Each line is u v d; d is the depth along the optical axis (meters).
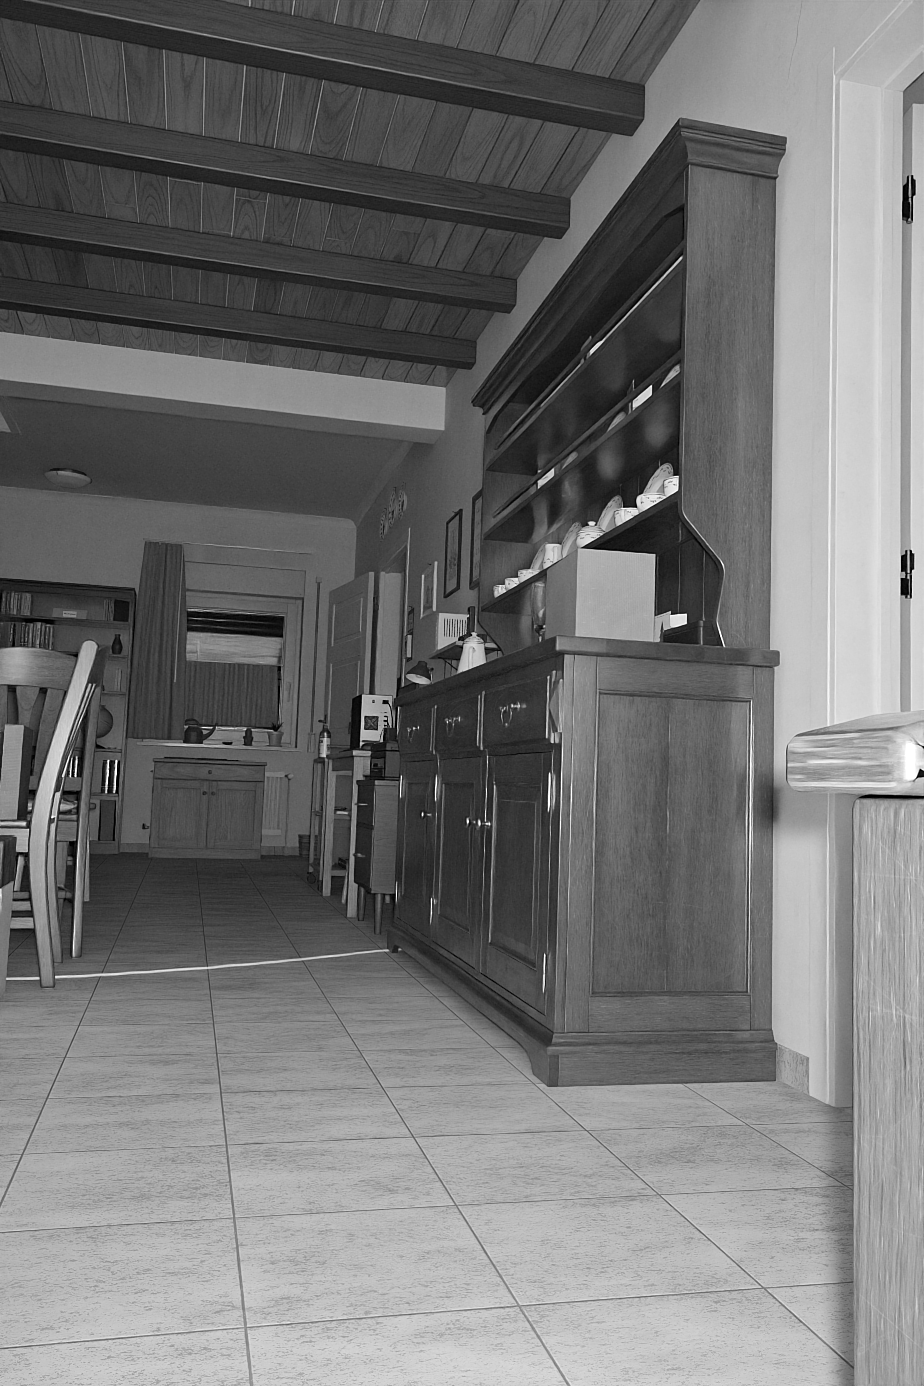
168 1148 1.767
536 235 4.141
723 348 2.477
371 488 8.182
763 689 2.409
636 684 2.340
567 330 3.274
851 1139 1.947
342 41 3.204
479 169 3.921
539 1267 1.377
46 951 3.035
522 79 3.329
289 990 3.129
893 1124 0.557
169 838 8.125
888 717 0.582
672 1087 2.242
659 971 2.305
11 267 4.822
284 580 9.070
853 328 2.298
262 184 3.861
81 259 4.720
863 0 2.282
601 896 2.289
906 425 2.361
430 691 3.449
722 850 2.361
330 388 5.902
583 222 3.933
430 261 4.614
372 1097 2.091
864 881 0.591
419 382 5.990
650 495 2.707
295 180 3.844
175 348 5.648
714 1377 1.136
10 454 7.691
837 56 2.350
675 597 2.914
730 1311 1.281
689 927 2.329
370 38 3.225
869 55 2.264
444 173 3.955
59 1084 2.111
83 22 3.079
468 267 4.654
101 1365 1.118
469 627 4.678
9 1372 1.101
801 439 2.407
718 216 2.501
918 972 0.544
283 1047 2.458
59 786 3.236
